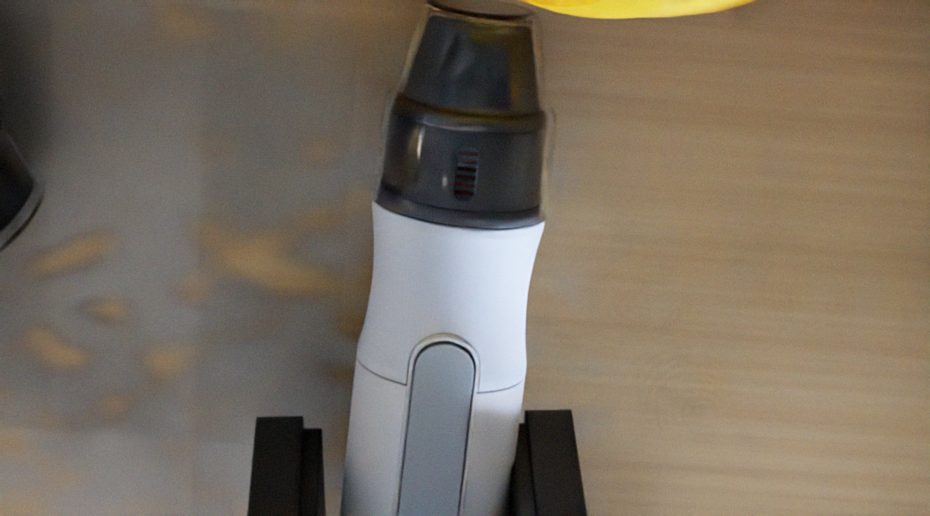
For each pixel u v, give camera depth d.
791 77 0.224
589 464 0.243
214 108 0.225
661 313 0.235
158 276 0.233
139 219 0.230
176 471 0.243
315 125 0.226
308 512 0.217
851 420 0.241
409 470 0.216
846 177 0.229
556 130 0.227
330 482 0.243
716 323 0.236
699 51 0.223
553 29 0.222
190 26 0.222
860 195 0.230
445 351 0.213
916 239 0.232
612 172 0.229
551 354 0.237
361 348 0.220
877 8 0.221
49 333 0.236
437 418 0.214
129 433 0.241
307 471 0.223
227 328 0.236
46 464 0.243
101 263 0.232
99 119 0.225
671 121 0.226
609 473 0.244
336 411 0.240
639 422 0.241
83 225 0.230
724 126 0.227
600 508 0.245
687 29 0.222
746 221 0.231
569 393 0.239
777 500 0.245
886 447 0.243
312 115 0.225
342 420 0.241
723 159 0.228
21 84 0.224
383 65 0.224
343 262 0.232
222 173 0.228
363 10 0.221
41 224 0.230
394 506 0.217
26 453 0.242
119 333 0.235
